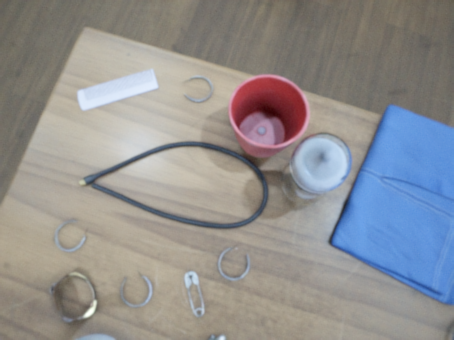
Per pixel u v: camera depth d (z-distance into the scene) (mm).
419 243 599
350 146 644
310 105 660
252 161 637
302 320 581
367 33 1665
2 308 581
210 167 634
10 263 596
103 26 1662
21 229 608
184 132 647
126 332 575
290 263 600
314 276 596
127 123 650
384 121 643
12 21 1667
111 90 661
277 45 1647
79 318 562
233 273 596
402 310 585
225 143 643
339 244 596
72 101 658
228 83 668
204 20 1672
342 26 1672
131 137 644
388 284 594
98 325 577
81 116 652
